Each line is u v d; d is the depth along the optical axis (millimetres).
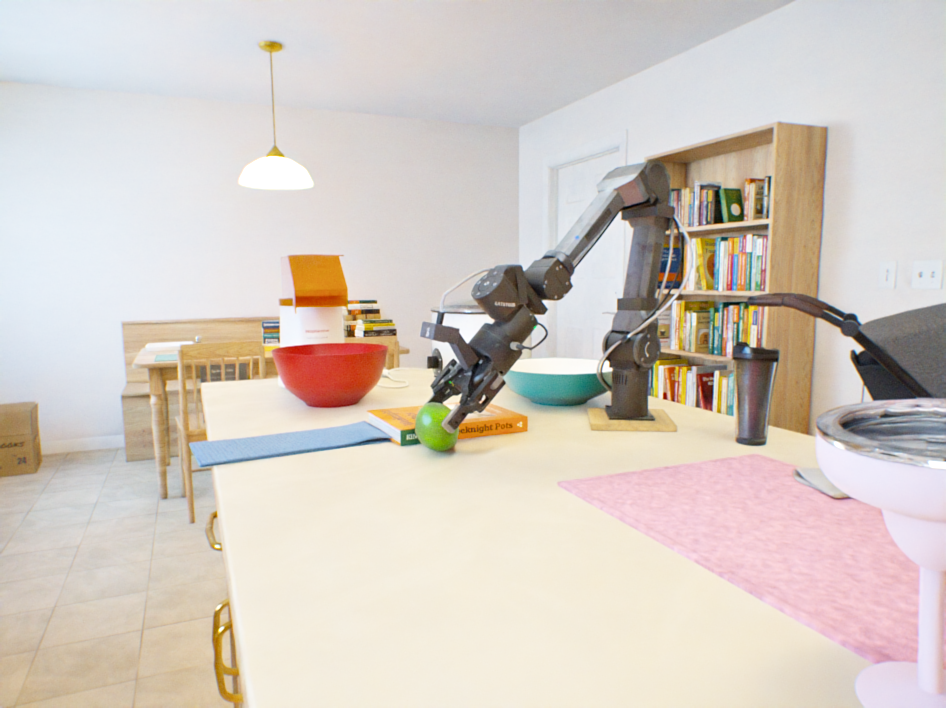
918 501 327
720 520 689
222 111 4694
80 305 4495
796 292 2987
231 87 4358
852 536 644
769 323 2946
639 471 865
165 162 4592
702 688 415
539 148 5312
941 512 324
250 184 3753
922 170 2588
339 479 855
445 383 989
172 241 4669
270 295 4973
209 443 1030
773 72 3202
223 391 1541
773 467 877
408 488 816
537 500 768
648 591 544
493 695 410
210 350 3124
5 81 4184
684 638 473
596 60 3880
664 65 3907
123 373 4647
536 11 3158
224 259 4817
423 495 789
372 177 5167
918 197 2609
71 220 4415
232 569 593
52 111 4301
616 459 938
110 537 3033
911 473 326
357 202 5145
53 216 4372
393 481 845
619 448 997
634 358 1121
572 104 4834
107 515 3318
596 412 1205
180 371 3093
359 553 624
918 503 327
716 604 521
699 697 406
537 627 489
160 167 4584
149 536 3041
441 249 5461
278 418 1235
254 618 506
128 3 3025
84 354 4539
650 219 1120
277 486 829
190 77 4135
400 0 3019
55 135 4323
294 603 529
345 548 636
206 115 4657
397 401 1396
